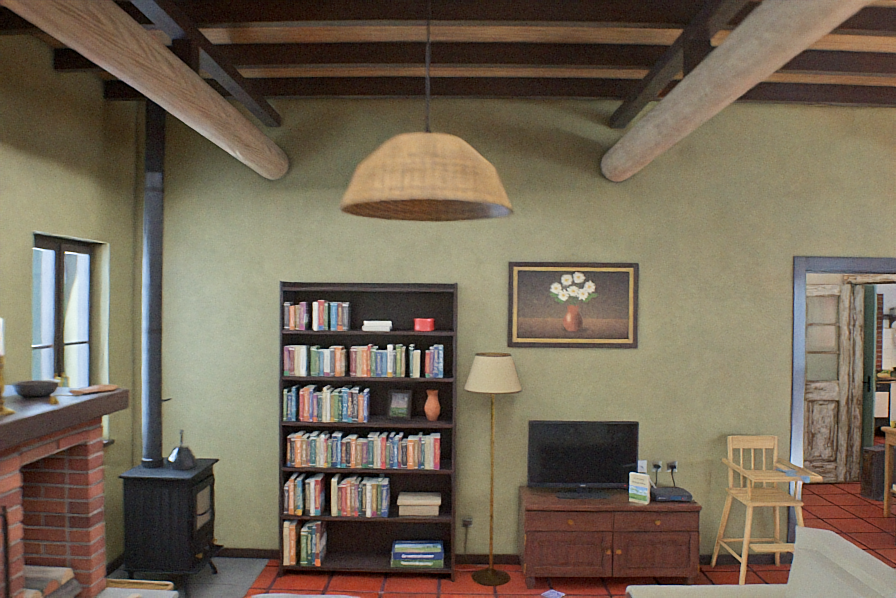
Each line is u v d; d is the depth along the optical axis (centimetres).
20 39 329.5
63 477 297.2
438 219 214.5
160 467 404.8
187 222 460.1
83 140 392.8
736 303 452.8
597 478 430.2
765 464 452.5
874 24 295.0
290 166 458.6
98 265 426.0
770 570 440.9
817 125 451.4
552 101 455.0
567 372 455.1
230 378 459.7
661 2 297.0
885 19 294.9
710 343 453.2
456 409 456.6
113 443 427.2
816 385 652.8
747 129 452.4
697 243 453.2
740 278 452.7
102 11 210.2
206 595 396.8
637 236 454.0
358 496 428.8
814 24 192.8
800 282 450.5
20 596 244.9
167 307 460.5
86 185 397.6
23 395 277.9
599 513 411.8
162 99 276.9
